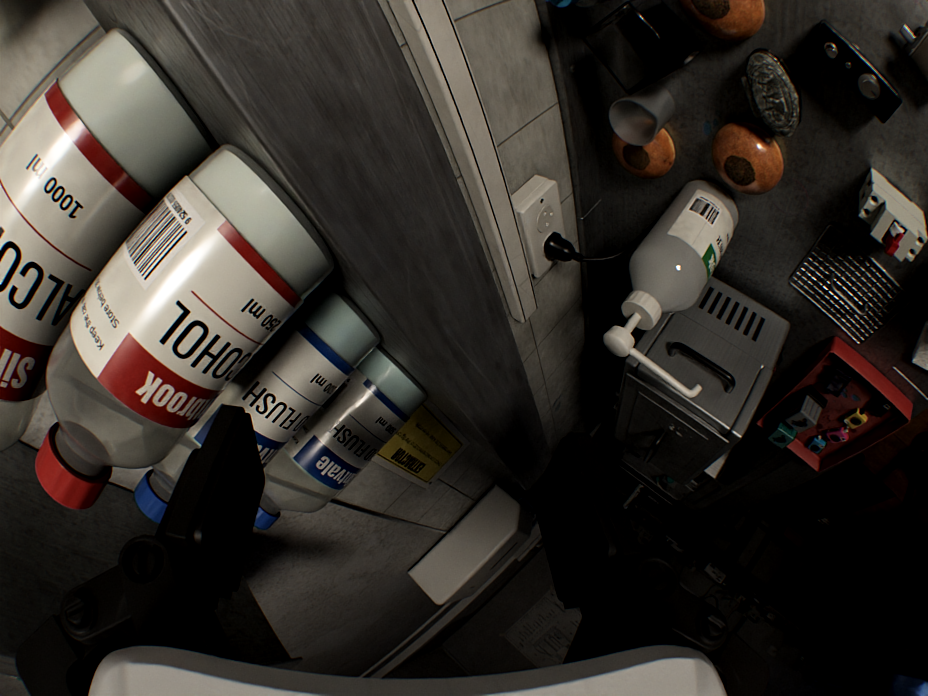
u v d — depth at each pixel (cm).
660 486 126.9
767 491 74.1
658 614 5.9
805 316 37.6
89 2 6.6
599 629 7.5
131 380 7.9
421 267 9.5
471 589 97.6
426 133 7.4
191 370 9.0
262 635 27.4
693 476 54.2
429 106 29.7
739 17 16.3
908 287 19.4
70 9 7.0
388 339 19.5
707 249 34.6
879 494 108.5
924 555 37.6
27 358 8.5
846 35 9.7
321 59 5.1
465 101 29.0
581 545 8.2
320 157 6.2
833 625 102.9
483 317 12.6
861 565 128.5
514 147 39.3
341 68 5.4
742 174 29.4
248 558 46.2
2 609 7.1
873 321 26.8
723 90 26.4
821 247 29.1
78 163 7.1
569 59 34.8
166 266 7.9
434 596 85.0
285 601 59.7
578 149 45.3
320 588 66.0
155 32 5.1
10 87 7.0
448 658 264.5
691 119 32.7
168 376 8.6
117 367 7.6
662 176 43.1
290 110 5.3
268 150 5.5
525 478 27.4
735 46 21.0
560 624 258.4
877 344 27.6
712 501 107.0
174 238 7.9
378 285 8.9
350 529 61.0
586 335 84.5
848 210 22.8
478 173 34.9
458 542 90.5
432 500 75.2
